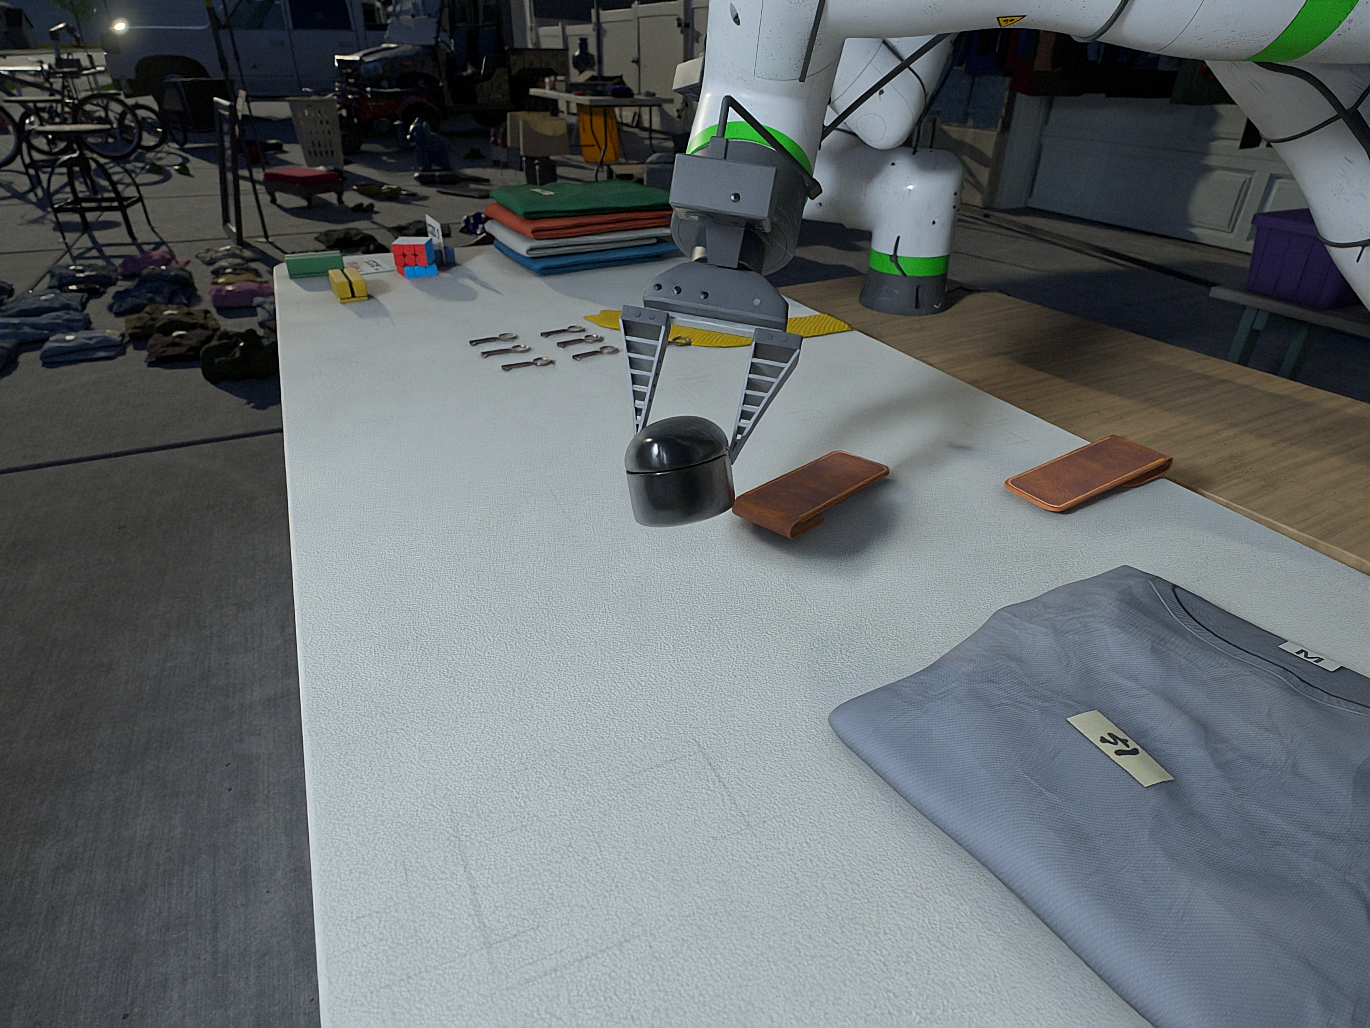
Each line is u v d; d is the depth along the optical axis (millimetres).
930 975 343
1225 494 814
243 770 1373
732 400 904
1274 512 783
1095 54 4450
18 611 1748
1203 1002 309
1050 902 352
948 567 615
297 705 1509
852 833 404
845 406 893
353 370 972
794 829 406
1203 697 450
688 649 527
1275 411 1008
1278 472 859
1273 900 342
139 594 1807
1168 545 647
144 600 1788
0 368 2997
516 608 563
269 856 1228
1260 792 395
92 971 1073
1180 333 3613
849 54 1022
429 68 10170
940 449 799
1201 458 887
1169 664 472
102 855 1226
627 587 587
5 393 2827
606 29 12732
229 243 4998
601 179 7659
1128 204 5735
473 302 1238
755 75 575
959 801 396
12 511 2119
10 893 1169
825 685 499
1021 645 495
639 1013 328
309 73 12724
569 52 14473
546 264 1370
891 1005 332
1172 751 422
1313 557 634
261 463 2379
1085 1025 326
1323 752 415
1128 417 985
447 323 1142
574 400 898
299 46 12536
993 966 346
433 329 1117
